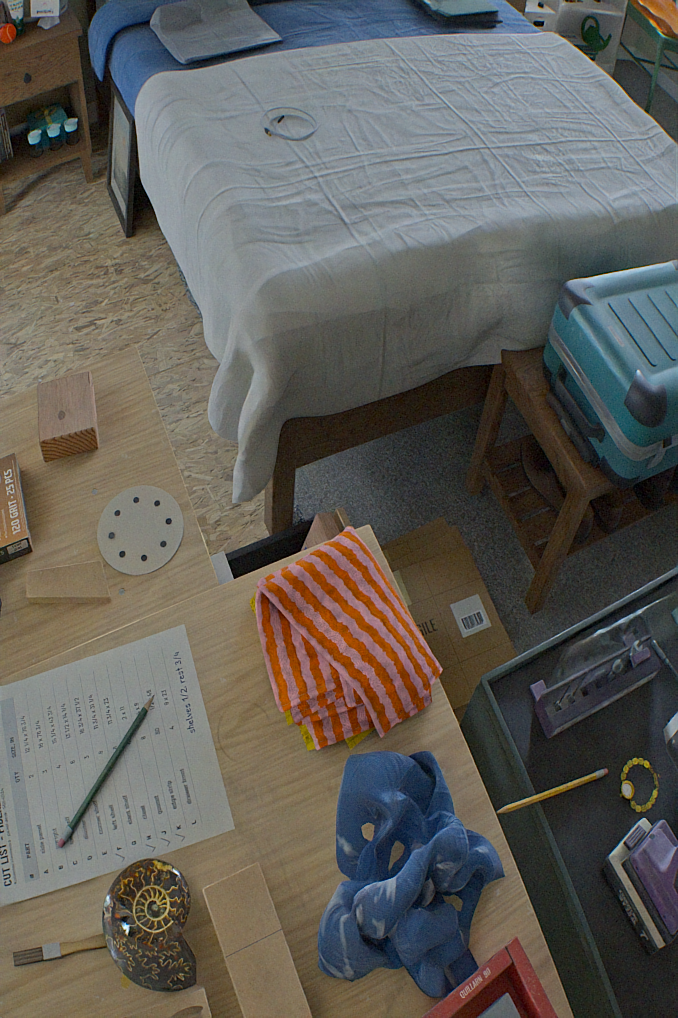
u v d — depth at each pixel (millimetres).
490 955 743
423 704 850
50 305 2471
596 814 853
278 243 1523
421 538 2002
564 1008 712
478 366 1861
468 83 1894
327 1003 732
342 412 1797
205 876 792
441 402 1911
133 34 2086
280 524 1996
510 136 1759
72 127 2637
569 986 843
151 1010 715
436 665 860
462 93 1862
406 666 837
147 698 880
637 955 774
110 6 2147
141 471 1099
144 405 1155
